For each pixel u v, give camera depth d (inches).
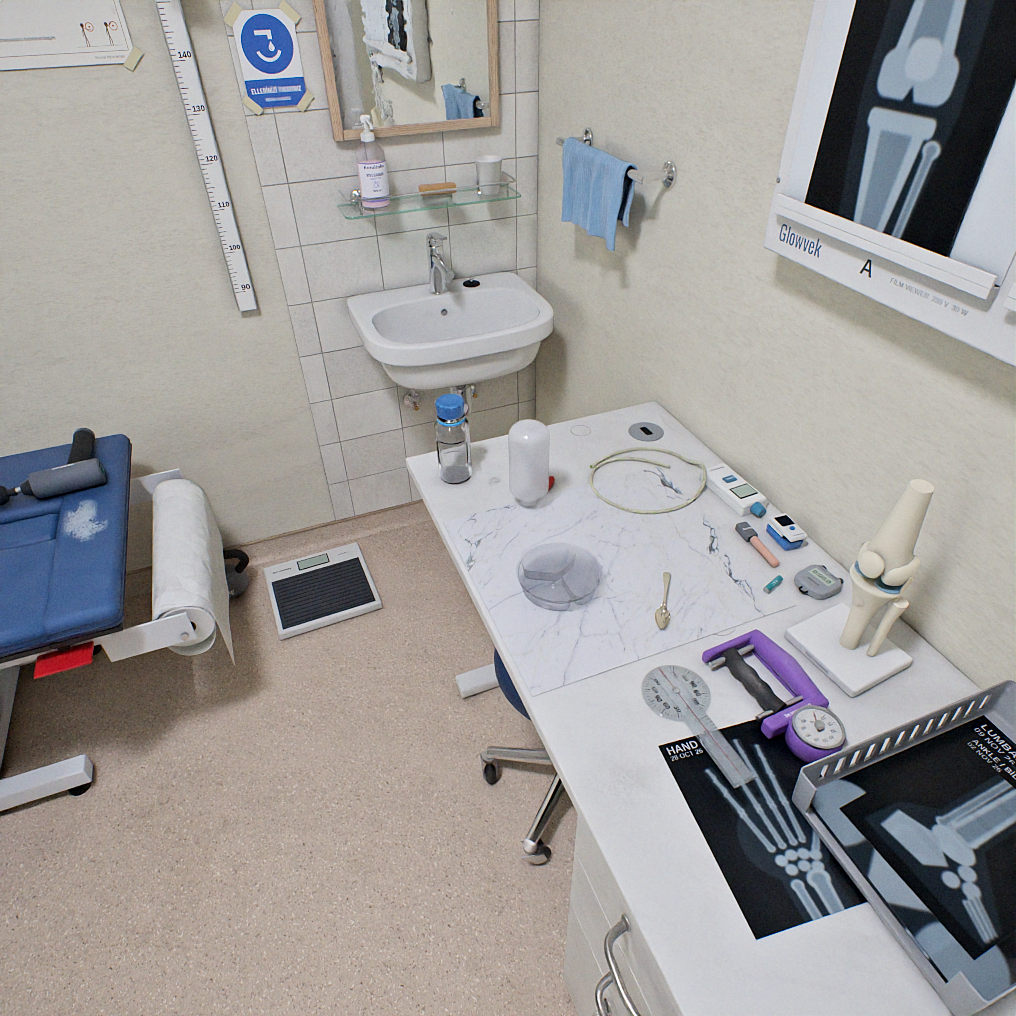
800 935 29.04
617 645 41.19
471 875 59.63
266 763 68.22
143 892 59.00
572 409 81.88
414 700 73.66
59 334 67.04
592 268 68.74
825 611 42.14
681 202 52.91
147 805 65.05
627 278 63.00
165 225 65.02
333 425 83.48
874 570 35.12
